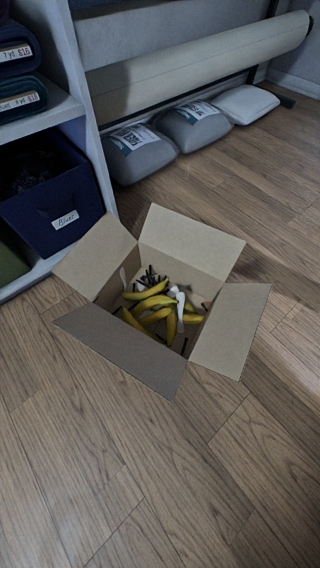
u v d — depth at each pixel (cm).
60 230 65.5
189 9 98.8
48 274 77.6
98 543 45.5
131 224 90.8
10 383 60.7
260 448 53.5
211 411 57.4
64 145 63.2
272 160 113.6
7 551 44.9
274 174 107.7
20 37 32.8
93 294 55.7
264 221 91.8
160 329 67.4
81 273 53.7
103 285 57.6
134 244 64.3
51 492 49.5
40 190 52.5
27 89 37.3
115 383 60.7
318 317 70.5
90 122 45.9
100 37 84.8
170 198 98.8
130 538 45.9
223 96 127.2
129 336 47.8
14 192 60.3
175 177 106.4
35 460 52.3
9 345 65.9
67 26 33.6
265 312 71.3
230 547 45.3
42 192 53.2
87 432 55.1
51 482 50.3
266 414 57.1
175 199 98.5
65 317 45.7
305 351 65.1
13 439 54.3
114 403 58.3
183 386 60.4
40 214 56.7
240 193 100.6
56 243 68.1
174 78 81.7
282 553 44.9
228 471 51.3
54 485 50.0
